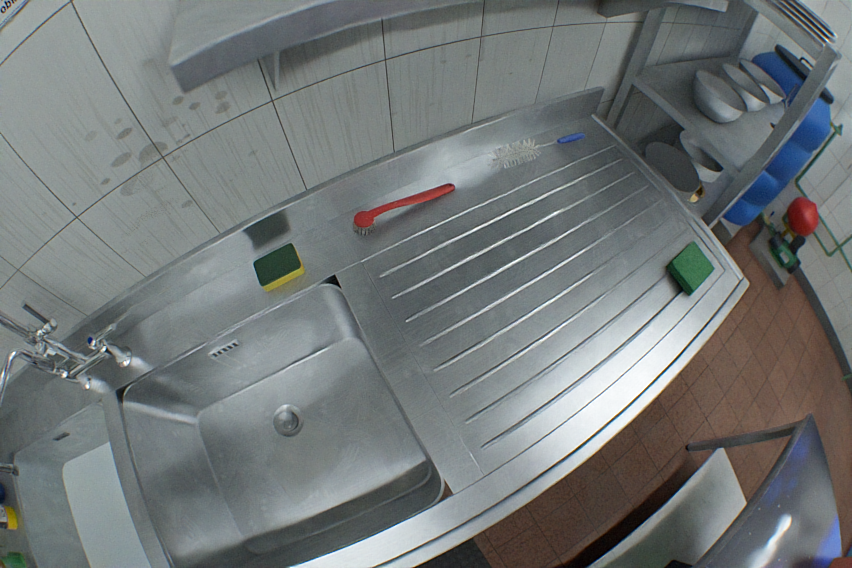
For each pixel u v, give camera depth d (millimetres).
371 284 693
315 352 951
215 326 655
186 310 671
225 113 457
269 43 203
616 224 758
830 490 424
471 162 839
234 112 464
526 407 582
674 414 1319
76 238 428
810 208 1204
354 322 848
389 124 656
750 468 1115
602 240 737
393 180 770
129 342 634
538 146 831
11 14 117
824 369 1273
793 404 1222
